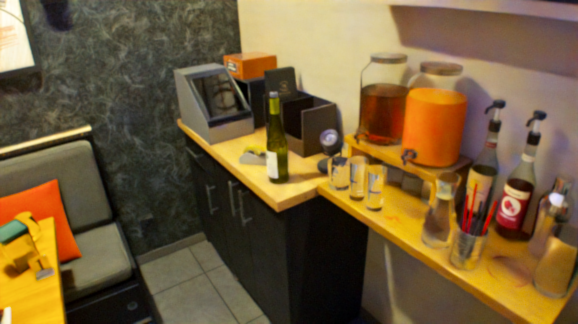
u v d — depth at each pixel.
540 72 0.775
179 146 2.022
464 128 1.000
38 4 1.380
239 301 1.873
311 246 1.329
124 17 1.612
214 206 1.873
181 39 1.810
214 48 1.932
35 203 1.431
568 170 0.779
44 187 1.475
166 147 1.978
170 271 2.089
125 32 1.640
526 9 0.652
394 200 1.093
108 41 1.610
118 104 1.743
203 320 1.759
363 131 1.061
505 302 0.707
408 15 1.046
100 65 1.628
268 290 1.543
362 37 1.232
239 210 1.552
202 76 1.659
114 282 1.466
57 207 1.489
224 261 2.163
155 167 1.981
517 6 0.666
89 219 1.689
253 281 1.686
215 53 1.946
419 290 1.348
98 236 1.673
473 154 0.998
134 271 1.517
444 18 0.948
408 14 1.044
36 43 1.432
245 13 1.875
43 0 1.326
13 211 1.379
